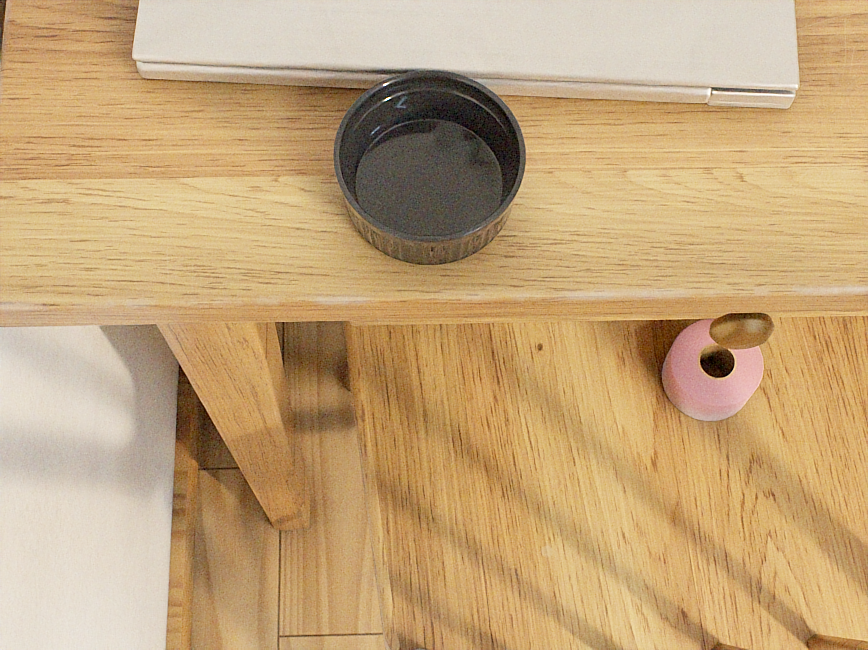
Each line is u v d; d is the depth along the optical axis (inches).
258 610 51.96
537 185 25.77
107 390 40.24
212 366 33.63
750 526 35.43
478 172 25.50
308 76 26.05
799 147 26.14
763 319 27.61
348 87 26.35
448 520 35.38
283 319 25.57
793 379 36.94
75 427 36.26
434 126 25.85
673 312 25.75
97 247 25.18
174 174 25.76
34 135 26.02
